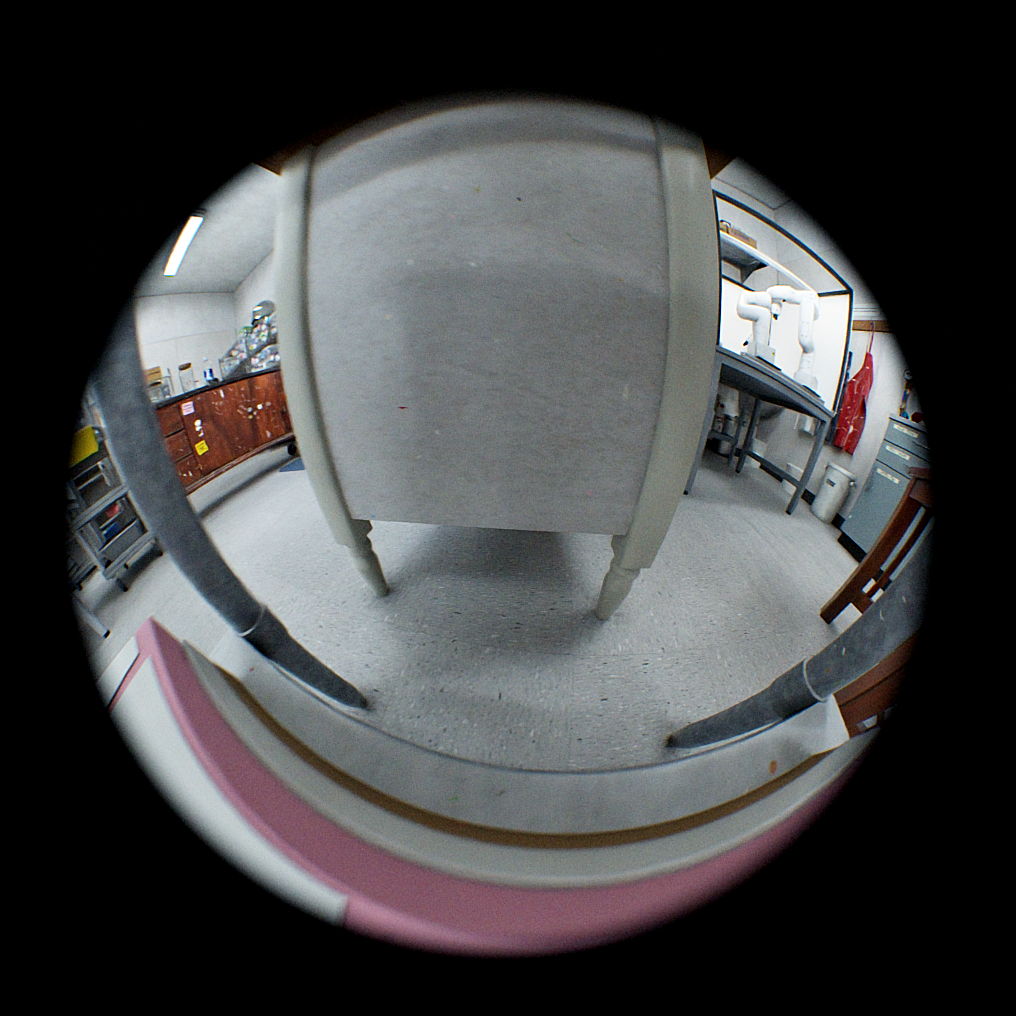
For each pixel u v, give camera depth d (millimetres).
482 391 228
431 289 161
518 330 185
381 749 81
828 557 426
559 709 297
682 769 58
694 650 338
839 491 516
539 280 150
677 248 86
